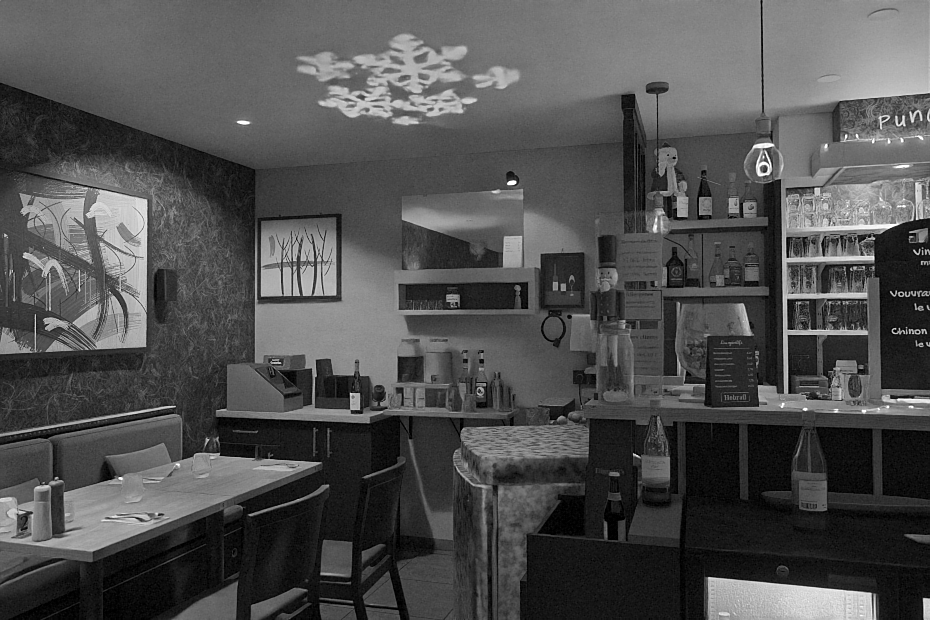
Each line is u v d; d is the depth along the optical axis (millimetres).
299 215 4878
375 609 3597
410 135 4083
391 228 4674
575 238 4315
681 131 4016
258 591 2272
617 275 2385
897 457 2068
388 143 4266
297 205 4884
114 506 2685
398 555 4422
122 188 3764
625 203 3297
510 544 2426
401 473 2940
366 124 3851
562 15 2479
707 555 1699
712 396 2152
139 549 3157
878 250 2249
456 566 2716
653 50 2804
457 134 4065
